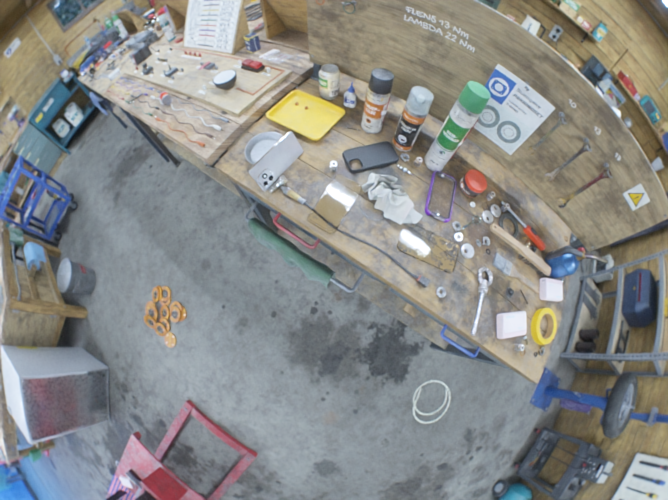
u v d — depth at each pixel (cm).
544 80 28.6
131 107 68.5
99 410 95.9
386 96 52.5
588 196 39.3
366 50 51.3
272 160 57.7
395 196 56.6
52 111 111.9
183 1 65.0
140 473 60.6
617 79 59.4
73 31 79.6
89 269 130.6
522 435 110.9
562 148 37.4
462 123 43.9
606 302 121.5
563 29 75.8
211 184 155.5
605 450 46.2
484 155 66.3
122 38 94.3
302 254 74.7
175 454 105.3
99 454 91.8
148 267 139.1
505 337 49.1
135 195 153.5
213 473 104.0
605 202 35.3
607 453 42.8
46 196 156.1
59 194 121.2
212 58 72.2
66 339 118.3
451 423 117.7
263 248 144.4
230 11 59.1
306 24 71.5
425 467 109.2
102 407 101.8
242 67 67.9
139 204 151.4
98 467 86.2
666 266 48.1
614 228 36.6
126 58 84.9
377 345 131.3
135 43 80.2
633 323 74.3
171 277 138.0
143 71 70.1
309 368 127.3
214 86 66.4
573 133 32.0
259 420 117.7
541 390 119.2
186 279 138.1
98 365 109.7
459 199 61.5
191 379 121.9
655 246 72.7
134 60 70.9
